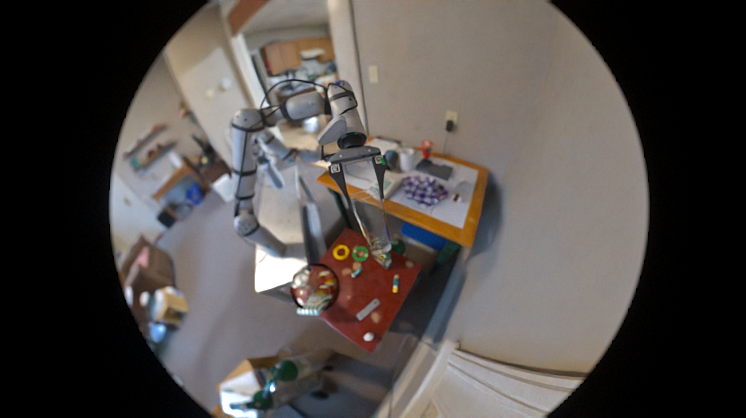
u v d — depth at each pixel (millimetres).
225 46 1069
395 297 577
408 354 883
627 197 88
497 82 579
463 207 731
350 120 351
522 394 101
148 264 852
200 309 1025
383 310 549
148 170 1298
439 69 685
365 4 541
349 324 521
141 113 863
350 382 772
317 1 1566
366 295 589
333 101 368
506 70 514
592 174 174
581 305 121
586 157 195
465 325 503
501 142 780
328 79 3856
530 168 501
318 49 3355
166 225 1707
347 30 684
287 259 772
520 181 577
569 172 253
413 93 863
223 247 1519
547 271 239
